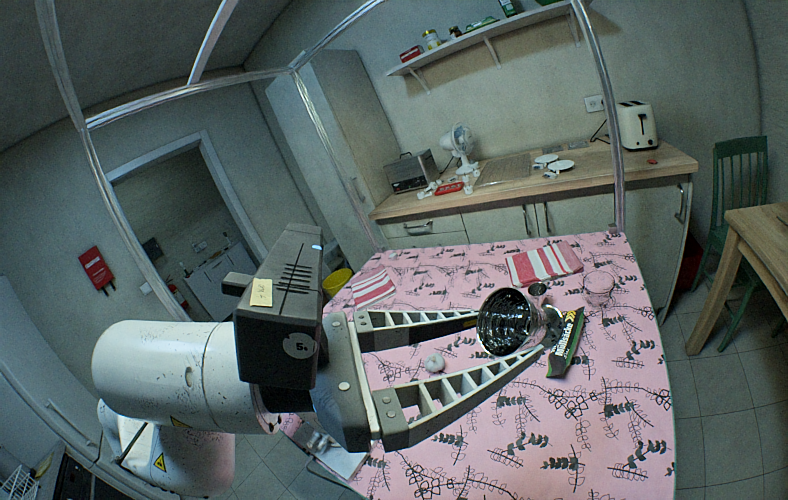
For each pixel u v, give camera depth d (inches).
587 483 7.13
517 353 5.48
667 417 6.99
